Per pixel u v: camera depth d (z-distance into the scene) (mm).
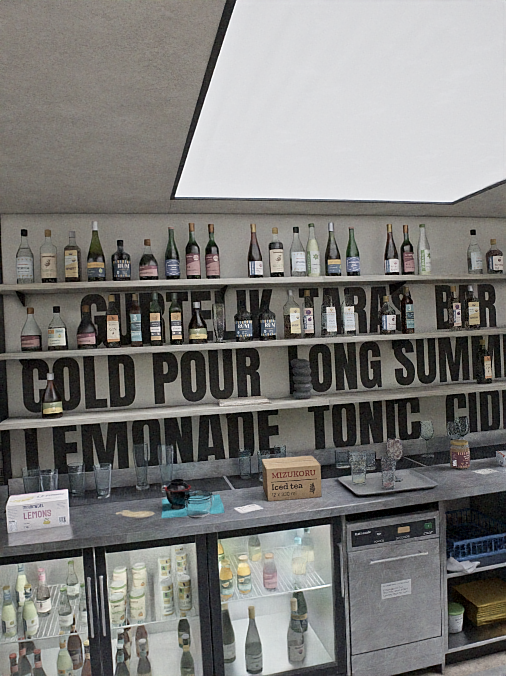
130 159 1900
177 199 2480
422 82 1408
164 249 2759
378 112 1601
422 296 3104
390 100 1517
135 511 2276
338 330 2978
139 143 1748
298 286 2912
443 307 3136
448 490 2352
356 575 2275
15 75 1246
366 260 3023
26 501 2112
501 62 1304
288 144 1850
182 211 2734
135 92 1379
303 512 2186
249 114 1579
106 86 1335
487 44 1215
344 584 2269
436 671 2404
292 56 1249
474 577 3082
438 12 1083
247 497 2411
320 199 2636
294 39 1174
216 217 2825
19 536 2014
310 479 2355
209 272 2677
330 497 2350
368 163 2101
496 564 2450
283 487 2343
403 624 2326
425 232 3115
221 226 2830
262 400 2671
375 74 1355
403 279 2812
